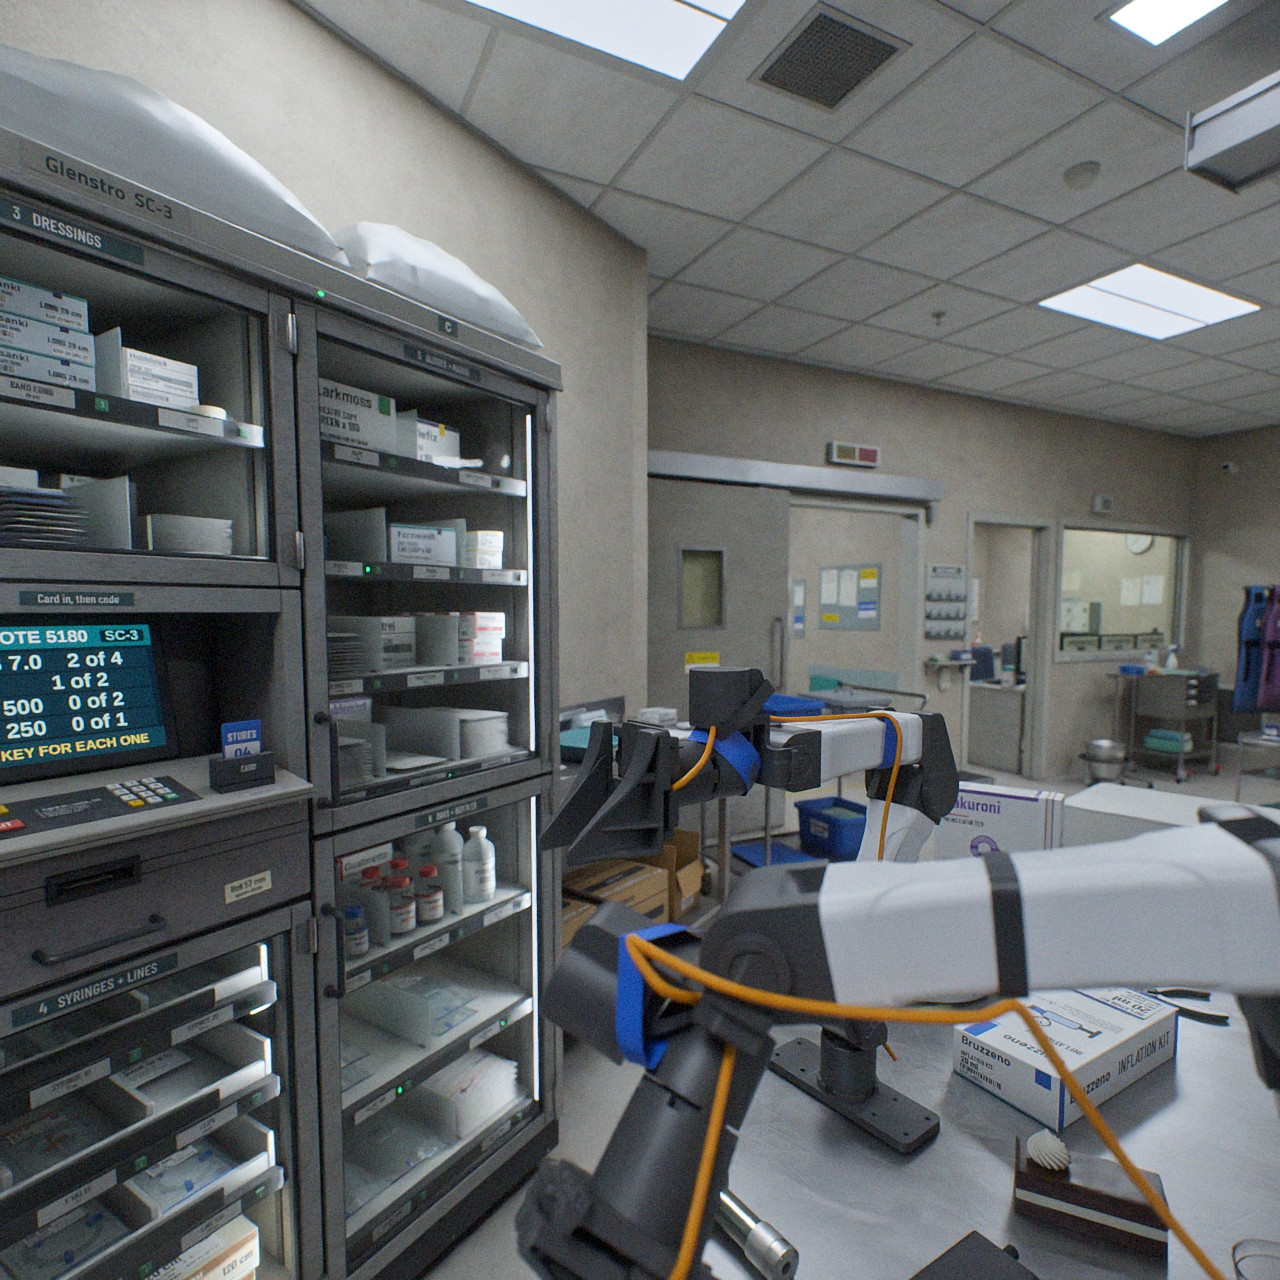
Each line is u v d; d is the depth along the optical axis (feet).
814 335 14.502
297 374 4.153
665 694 14.843
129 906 3.554
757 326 14.034
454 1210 5.454
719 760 2.230
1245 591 20.866
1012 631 32.349
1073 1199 2.228
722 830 10.123
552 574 6.012
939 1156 2.536
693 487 14.818
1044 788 19.946
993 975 1.113
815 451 16.472
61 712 3.688
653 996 1.339
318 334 4.260
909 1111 2.703
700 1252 1.123
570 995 1.316
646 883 9.027
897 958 1.141
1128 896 1.048
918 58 7.206
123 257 3.425
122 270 3.447
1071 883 1.077
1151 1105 2.796
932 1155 2.540
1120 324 13.918
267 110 6.382
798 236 10.651
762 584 15.724
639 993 1.263
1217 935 1.004
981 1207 2.319
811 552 22.826
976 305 13.062
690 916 9.770
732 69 7.357
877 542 20.372
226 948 3.950
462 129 8.172
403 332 4.687
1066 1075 1.091
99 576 3.398
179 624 4.517
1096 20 6.699
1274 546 21.549
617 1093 7.366
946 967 1.129
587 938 1.336
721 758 2.237
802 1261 2.128
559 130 8.305
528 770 5.872
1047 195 9.588
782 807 16.353
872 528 20.519
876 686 20.512
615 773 7.663
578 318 9.955
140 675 4.005
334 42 6.872
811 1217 2.282
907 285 12.266
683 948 1.362
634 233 10.575
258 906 4.083
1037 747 20.738
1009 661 26.939
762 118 8.070
